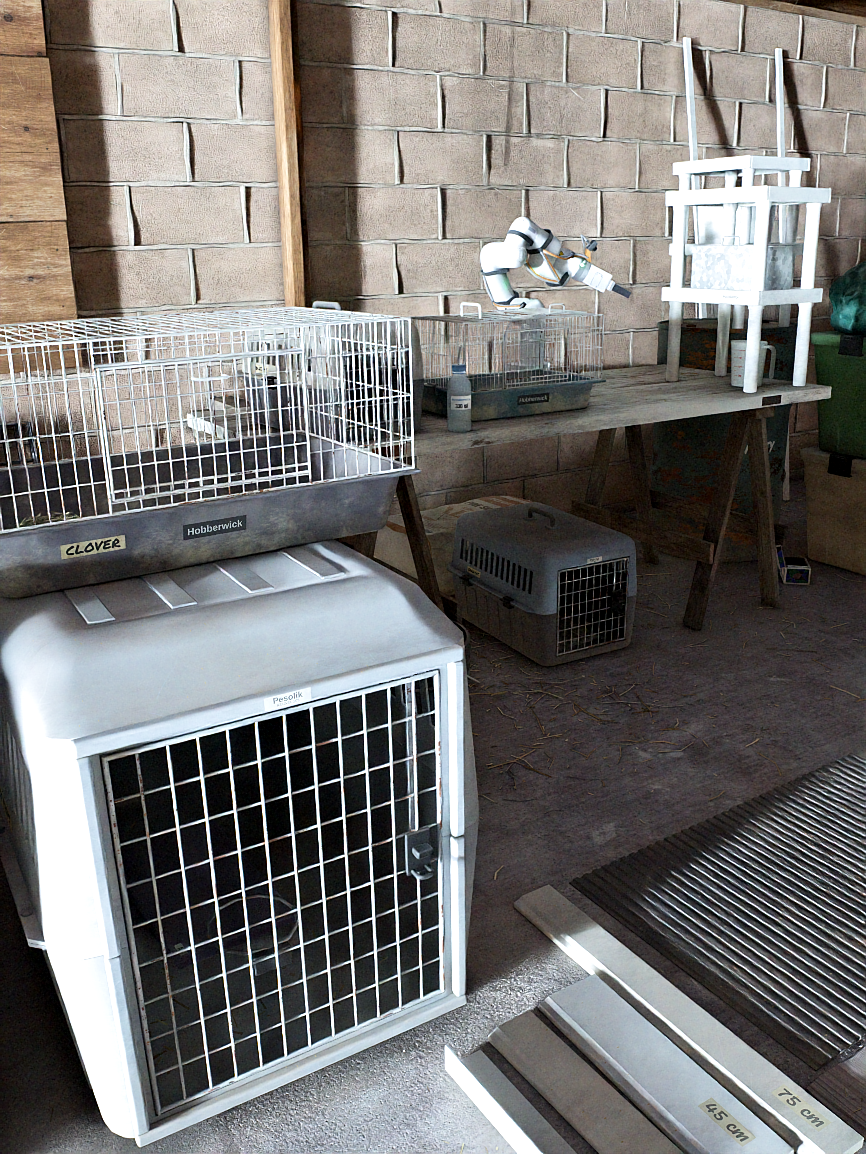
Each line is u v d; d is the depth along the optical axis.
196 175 3.350
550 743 2.635
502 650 3.241
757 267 3.075
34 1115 1.509
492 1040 1.637
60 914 1.300
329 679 1.379
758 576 3.898
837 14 4.706
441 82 3.727
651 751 2.583
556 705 2.850
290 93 3.352
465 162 3.872
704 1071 1.551
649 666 3.097
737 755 2.552
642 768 2.501
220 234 3.448
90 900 1.296
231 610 1.453
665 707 2.824
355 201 3.677
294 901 2.004
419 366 2.554
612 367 4.543
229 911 1.946
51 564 1.513
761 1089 1.513
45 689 1.294
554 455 4.498
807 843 2.160
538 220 4.121
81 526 1.494
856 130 4.980
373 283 3.804
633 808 2.325
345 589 1.536
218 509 1.628
